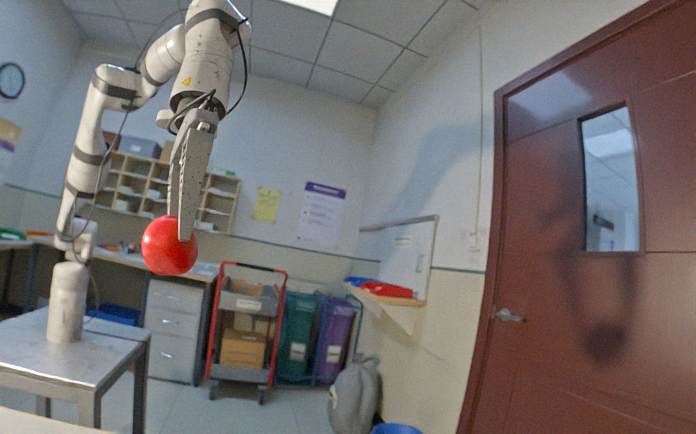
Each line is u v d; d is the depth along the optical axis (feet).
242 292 7.160
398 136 7.815
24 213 5.783
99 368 1.575
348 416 4.854
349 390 5.036
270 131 8.678
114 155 6.672
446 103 5.715
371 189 9.000
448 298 4.501
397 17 5.601
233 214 7.655
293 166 8.834
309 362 8.341
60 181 6.278
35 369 1.237
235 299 5.730
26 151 5.591
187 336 5.679
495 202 3.882
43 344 1.540
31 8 4.303
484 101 4.529
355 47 6.846
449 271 4.643
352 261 9.194
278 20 6.117
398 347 5.555
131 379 4.970
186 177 0.821
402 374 5.163
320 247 8.885
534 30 3.523
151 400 4.513
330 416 5.349
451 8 5.042
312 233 8.835
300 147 8.967
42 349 1.475
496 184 3.923
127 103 1.550
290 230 8.619
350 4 5.424
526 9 3.694
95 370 1.531
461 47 5.447
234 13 1.148
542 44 3.368
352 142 9.598
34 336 1.582
